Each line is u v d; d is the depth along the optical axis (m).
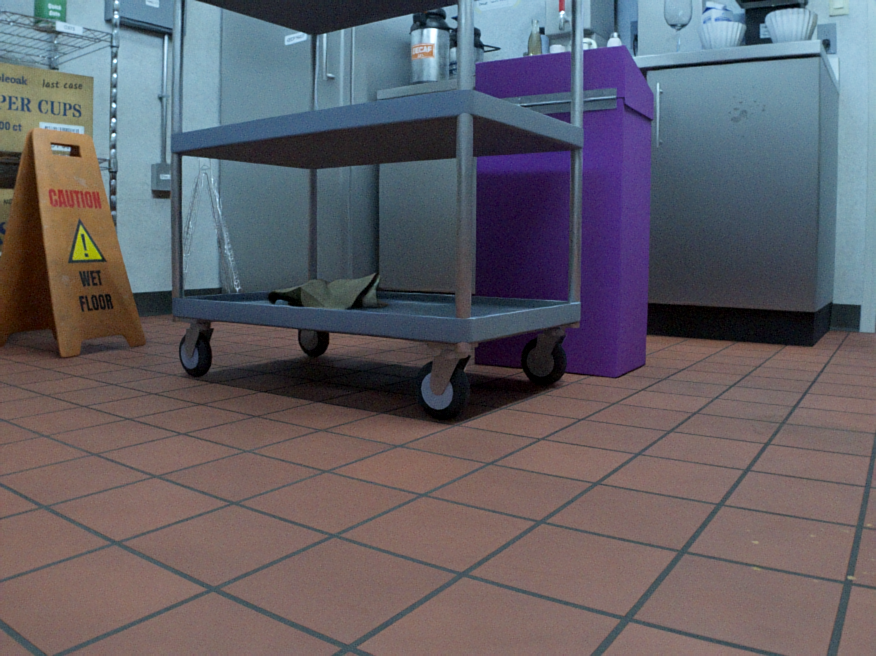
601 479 0.887
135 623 0.515
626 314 1.609
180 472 0.889
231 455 0.971
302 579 0.606
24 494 0.779
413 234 2.795
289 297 1.523
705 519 0.747
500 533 0.717
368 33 2.797
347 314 1.247
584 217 1.589
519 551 0.672
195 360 1.528
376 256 2.941
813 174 1.998
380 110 1.173
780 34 2.030
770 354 1.951
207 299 1.612
